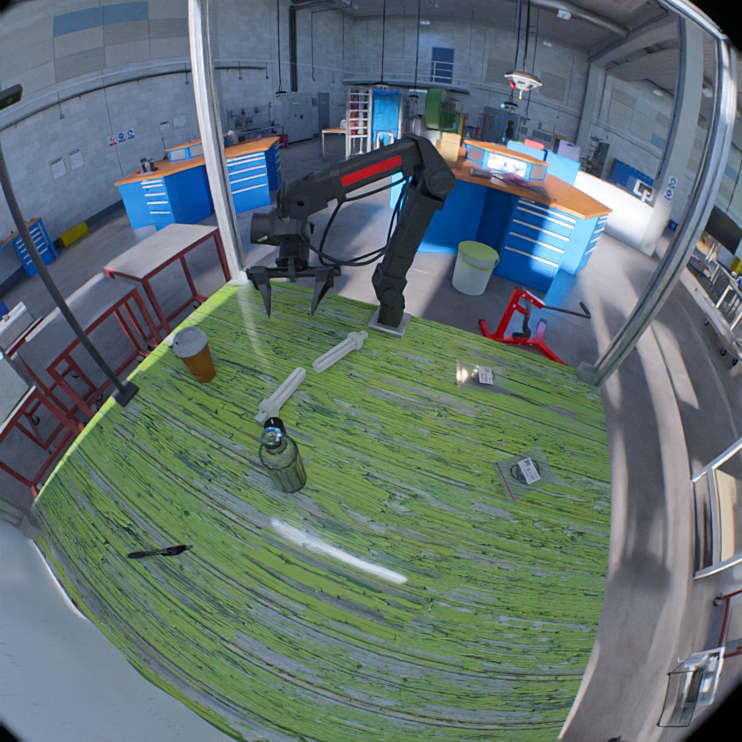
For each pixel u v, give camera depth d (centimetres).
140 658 24.2
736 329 265.9
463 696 23.7
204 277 254.9
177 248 138.9
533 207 200.0
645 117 539.8
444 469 49.8
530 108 836.2
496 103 893.0
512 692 22.5
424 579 37.4
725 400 155.6
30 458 123.3
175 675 23.8
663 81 313.1
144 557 36.5
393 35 801.4
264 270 48.2
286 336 71.7
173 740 11.2
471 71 819.7
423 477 48.9
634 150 690.2
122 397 56.9
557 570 35.6
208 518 42.8
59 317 103.4
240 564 38.3
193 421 55.3
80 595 28.4
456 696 23.9
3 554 19.3
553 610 31.0
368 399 59.8
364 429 55.2
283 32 567.7
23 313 94.7
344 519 44.1
